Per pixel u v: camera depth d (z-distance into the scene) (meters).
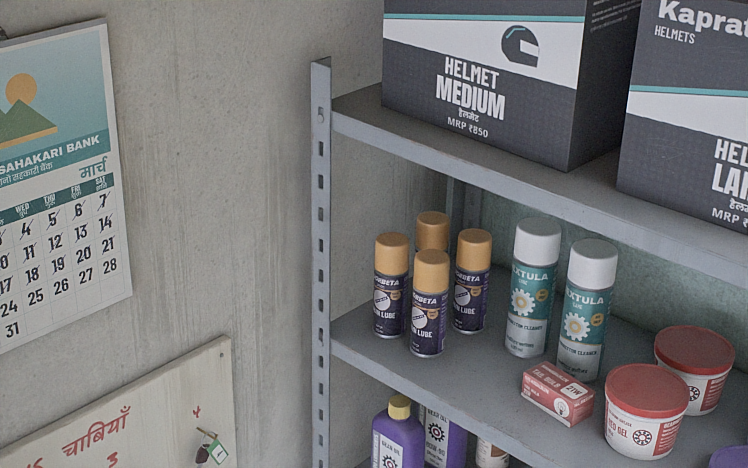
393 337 1.572
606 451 1.357
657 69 1.122
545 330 1.525
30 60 1.121
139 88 1.251
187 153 1.341
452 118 1.343
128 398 1.381
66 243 1.235
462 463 1.787
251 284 1.515
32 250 1.202
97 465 1.378
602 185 1.221
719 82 1.081
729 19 1.052
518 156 1.288
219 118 1.363
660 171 1.161
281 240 1.532
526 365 1.522
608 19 1.198
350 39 1.501
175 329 1.429
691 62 1.094
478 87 1.296
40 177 1.178
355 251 1.674
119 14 1.196
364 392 1.826
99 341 1.335
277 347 1.606
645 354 1.555
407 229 1.761
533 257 1.463
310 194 1.546
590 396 1.400
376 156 1.634
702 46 1.080
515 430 1.390
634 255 1.592
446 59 1.318
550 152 1.252
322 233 1.497
